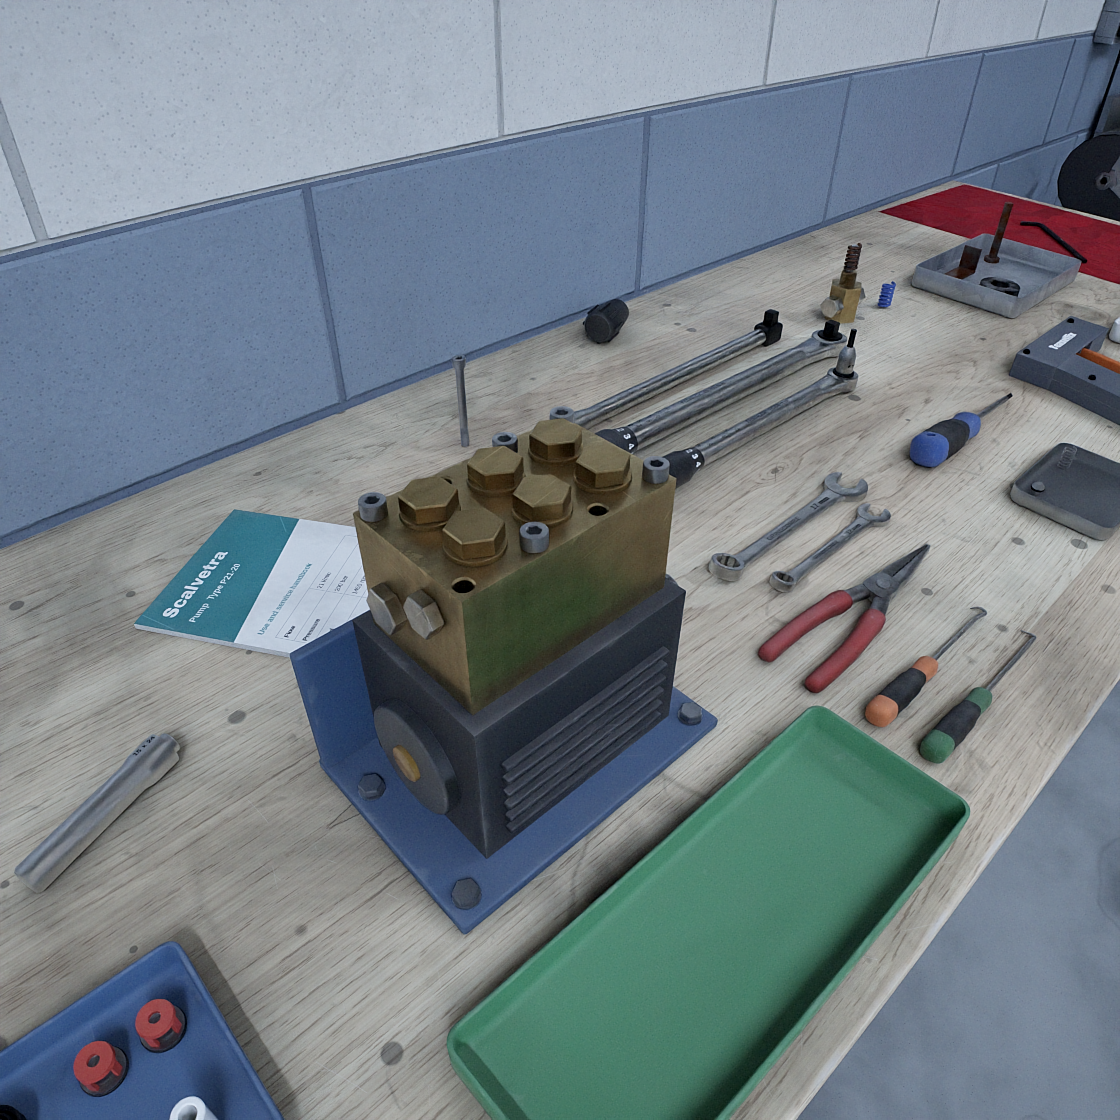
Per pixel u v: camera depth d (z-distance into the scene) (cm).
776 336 97.6
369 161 75.0
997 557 67.3
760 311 105.7
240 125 65.8
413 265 83.8
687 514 71.9
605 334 96.3
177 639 60.1
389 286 83.0
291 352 79.0
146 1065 37.7
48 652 59.0
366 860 46.5
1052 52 161.1
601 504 39.3
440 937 43.1
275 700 55.6
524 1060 38.1
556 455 41.6
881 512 72.1
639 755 51.2
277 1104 36.8
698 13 93.1
